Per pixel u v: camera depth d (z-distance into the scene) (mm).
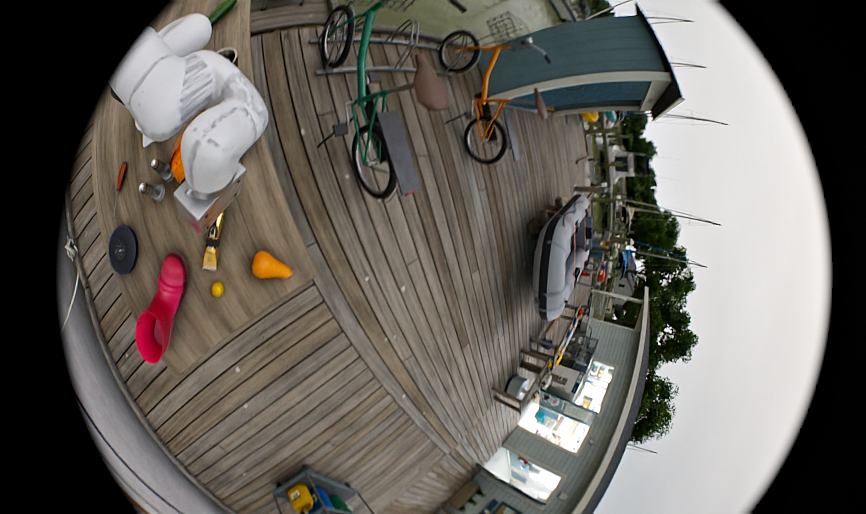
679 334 14907
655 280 24584
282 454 1182
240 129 128
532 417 6844
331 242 1382
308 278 576
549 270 2416
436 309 2228
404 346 1998
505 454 5888
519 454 4733
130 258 144
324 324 1435
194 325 330
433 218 1968
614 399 4998
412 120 1589
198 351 336
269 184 442
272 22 493
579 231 3935
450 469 3304
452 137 1928
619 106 2489
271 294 501
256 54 576
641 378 6143
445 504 3793
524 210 3143
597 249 6234
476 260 2514
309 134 1087
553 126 3694
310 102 1009
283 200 481
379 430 1937
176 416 526
